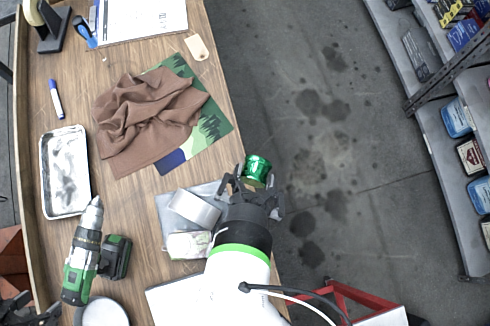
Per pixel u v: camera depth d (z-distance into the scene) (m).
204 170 0.860
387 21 1.867
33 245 0.781
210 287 0.471
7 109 1.890
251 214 0.583
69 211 0.835
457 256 1.644
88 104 0.910
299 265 1.657
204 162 0.865
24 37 0.954
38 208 0.839
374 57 1.938
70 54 0.952
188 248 0.780
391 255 1.658
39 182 0.857
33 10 0.820
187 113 0.864
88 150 0.877
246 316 0.439
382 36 1.855
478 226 1.565
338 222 1.706
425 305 1.586
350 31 1.983
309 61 1.931
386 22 1.865
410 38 1.741
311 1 2.040
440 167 1.646
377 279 1.630
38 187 0.853
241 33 1.982
